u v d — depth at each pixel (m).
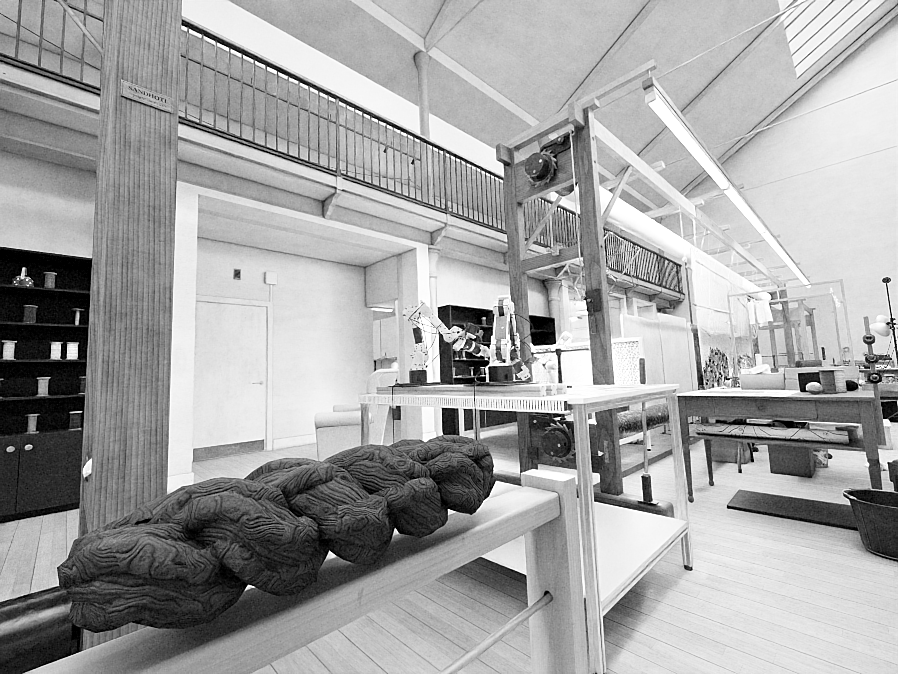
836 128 11.209
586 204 2.585
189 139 3.731
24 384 3.324
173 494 0.176
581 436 1.317
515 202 3.003
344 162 9.799
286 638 0.179
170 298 0.747
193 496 0.170
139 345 0.708
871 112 10.725
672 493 3.058
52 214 3.550
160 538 0.151
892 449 4.214
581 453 1.323
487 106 7.973
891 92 10.475
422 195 5.750
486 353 2.070
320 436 4.077
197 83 7.070
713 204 13.299
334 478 0.202
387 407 4.178
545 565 0.348
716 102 10.600
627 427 3.130
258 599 0.191
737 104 10.995
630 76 2.428
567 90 8.494
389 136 8.887
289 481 0.193
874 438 2.202
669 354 6.194
